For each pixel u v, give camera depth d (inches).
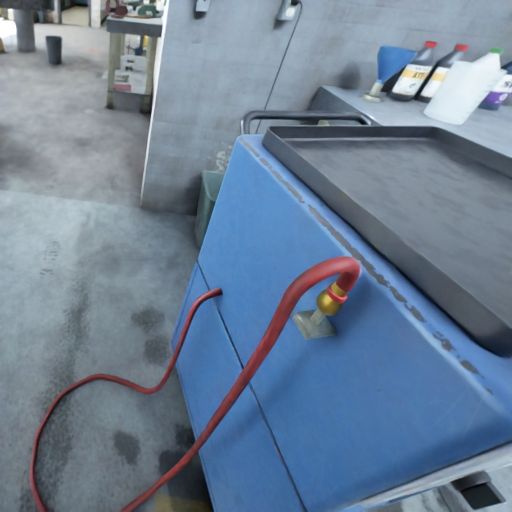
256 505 22.13
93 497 33.00
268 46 51.47
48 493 32.95
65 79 156.81
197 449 26.68
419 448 11.36
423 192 18.35
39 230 65.71
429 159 22.32
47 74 161.45
